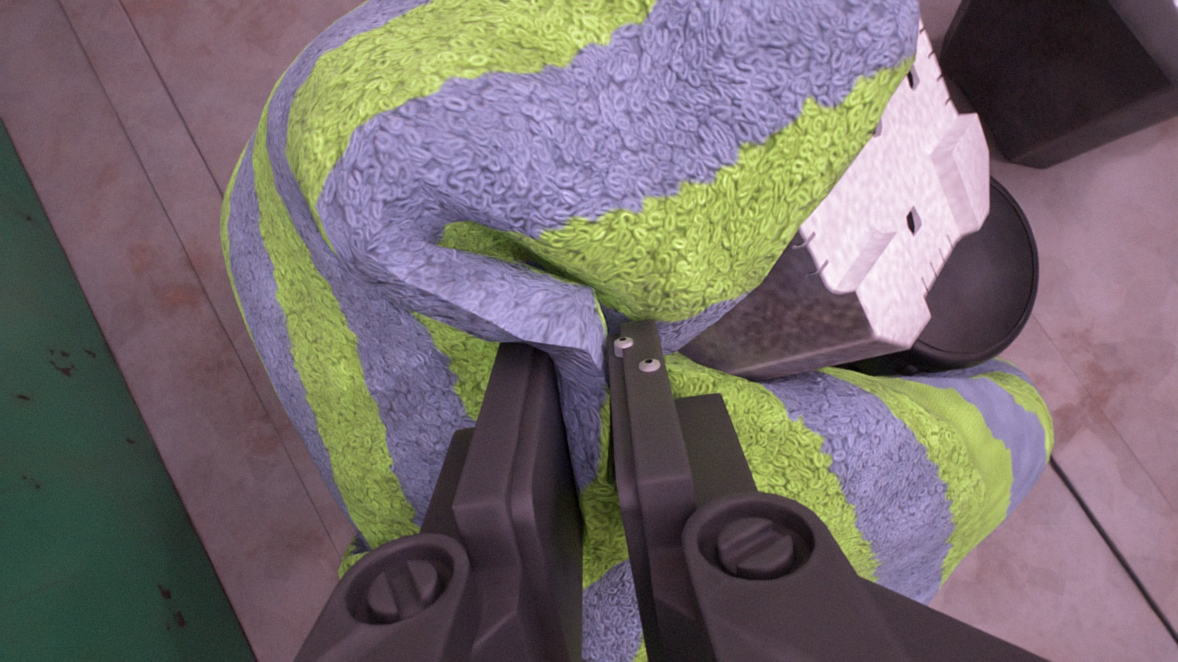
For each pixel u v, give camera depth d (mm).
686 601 56
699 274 89
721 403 84
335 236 75
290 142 85
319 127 78
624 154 81
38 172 281
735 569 53
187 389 263
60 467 213
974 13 216
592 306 90
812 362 114
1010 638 224
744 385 117
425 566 58
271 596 250
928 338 159
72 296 263
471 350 106
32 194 275
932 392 143
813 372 132
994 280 162
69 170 280
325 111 79
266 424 258
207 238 267
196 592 237
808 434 118
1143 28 160
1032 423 166
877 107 83
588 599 109
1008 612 225
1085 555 225
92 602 198
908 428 130
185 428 261
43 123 284
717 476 71
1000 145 241
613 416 73
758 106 79
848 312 99
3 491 191
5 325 225
